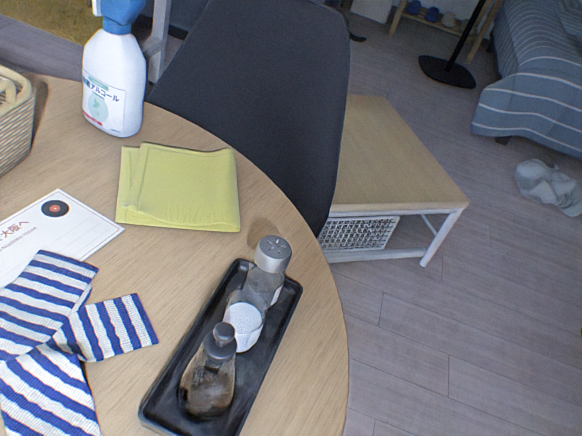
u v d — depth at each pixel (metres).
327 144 1.012
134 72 0.664
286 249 0.511
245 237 0.638
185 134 0.769
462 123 2.751
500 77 2.993
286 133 1.072
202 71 1.064
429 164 1.710
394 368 1.442
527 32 2.715
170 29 2.251
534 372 1.564
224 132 1.120
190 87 1.082
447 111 2.817
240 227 0.649
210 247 0.610
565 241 2.148
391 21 3.727
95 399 0.442
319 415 0.484
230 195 0.661
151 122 0.770
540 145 2.791
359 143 1.696
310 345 0.541
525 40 2.649
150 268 0.563
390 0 3.543
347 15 3.581
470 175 2.358
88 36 2.391
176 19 2.184
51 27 2.348
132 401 0.449
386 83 2.890
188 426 0.441
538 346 1.651
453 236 1.976
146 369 0.475
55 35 2.343
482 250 1.956
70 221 0.582
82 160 0.667
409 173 1.636
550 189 2.297
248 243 0.631
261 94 1.062
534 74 2.394
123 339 0.488
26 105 0.585
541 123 2.518
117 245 0.576
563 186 2.294
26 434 0.405
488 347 1.592
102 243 0.570
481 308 1.715
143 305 0.526
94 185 0.638
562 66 2.377
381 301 1.622
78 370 0.433
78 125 0.719
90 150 0.686
